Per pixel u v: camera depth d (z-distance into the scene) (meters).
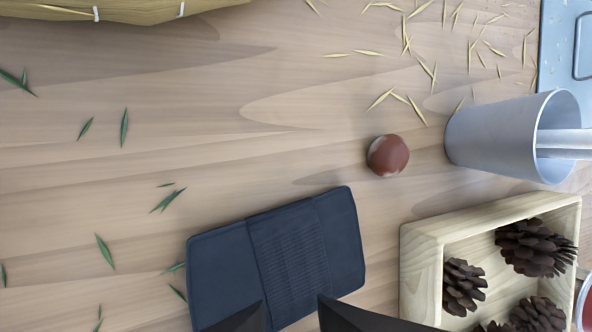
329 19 0.167
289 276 0.157
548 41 0.269
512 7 0.244
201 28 0.137
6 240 0.112
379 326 0.074
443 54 0.212
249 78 0.149
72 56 0.116
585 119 0.319
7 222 0.112
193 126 0.139
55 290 0.121
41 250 0.117
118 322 0.132
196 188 0.142
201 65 0.138
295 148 0.165
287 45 0.157
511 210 0.226
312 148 0.170
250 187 0.155
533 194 0.273
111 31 0.121
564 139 0.158
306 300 0.164
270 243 0.150
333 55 0.169
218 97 0.143
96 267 0.126
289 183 0.165
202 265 0.139
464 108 0.228
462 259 0.220
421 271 0.191
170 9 0.106
